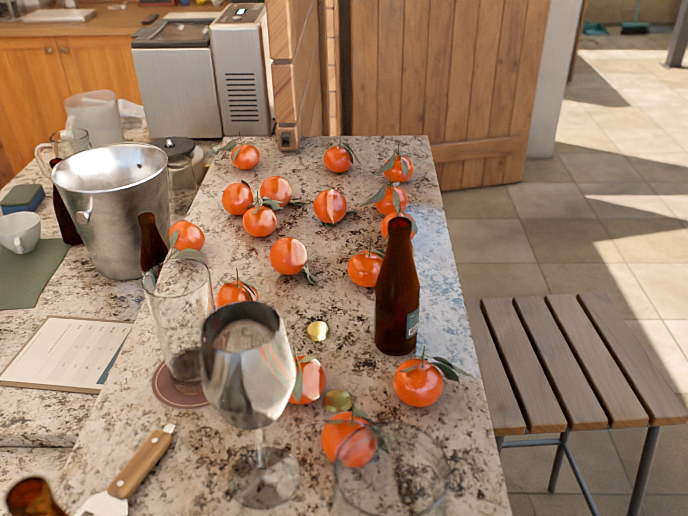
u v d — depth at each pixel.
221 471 0.610
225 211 1.051
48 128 3.140
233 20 1.529
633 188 3.345
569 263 2.757
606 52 5.537
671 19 6.288
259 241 0.968
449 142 3.169
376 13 2.722
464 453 0.622
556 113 3.527
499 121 3.166
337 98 2.924
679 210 3.136
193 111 1.616
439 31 2.831
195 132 1.650
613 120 4.172
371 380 0.710
